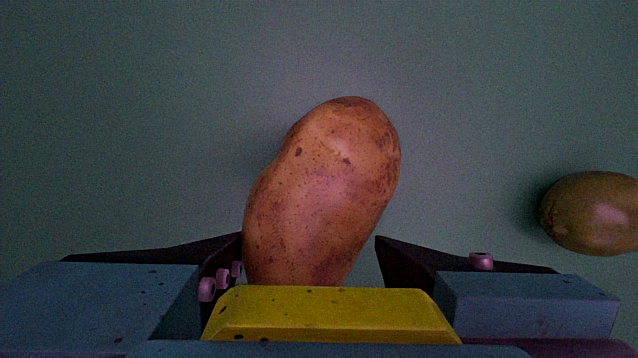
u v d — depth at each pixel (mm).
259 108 244
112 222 250
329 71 243
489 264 83
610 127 251
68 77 239
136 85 241
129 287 64
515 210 256
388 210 254
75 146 244
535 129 250
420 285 85
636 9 244
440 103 247
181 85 241
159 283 66
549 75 247
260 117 245
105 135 244
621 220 197
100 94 241
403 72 244
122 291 62
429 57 244
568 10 243
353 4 239
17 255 251
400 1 239
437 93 246
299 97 244
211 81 242
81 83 240
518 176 253
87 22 236
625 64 247
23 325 52
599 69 247
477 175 253
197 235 252
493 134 250
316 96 244
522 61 245
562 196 218
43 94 240
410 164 251
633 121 251
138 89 241
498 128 250
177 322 62
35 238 250
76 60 238
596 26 244
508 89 247
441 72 245
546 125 250
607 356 64
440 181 253
